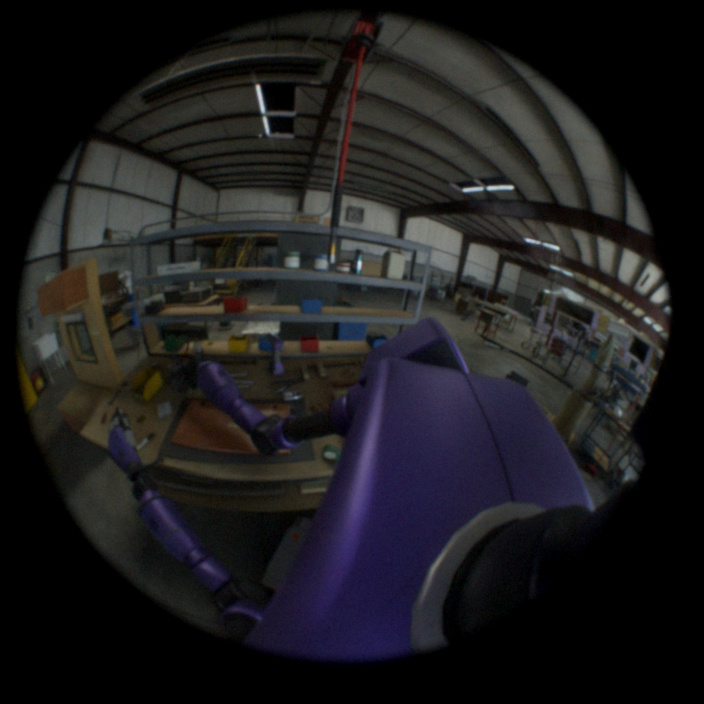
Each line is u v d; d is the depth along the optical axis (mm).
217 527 665
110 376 929
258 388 1003
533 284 17116
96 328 732
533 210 3552
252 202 9735
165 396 740
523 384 2272
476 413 117
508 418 107
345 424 382
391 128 3088
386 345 385
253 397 927
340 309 1515
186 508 686
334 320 1367
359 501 64
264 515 880
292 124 3192
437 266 15261
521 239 8439
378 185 8407
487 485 61
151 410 617
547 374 3205
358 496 67
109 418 418
